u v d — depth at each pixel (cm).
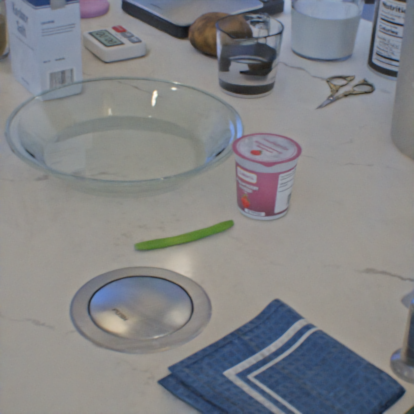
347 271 84.1
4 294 79.3
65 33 110.1
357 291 81.5
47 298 79.0
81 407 67.9
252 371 70.4
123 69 122.3
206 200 94.0
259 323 74.6
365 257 86.1
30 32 109.6
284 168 87.9
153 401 68.7
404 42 100.3
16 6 111.1
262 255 85.8
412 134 101.7
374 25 122.2
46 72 111.1
